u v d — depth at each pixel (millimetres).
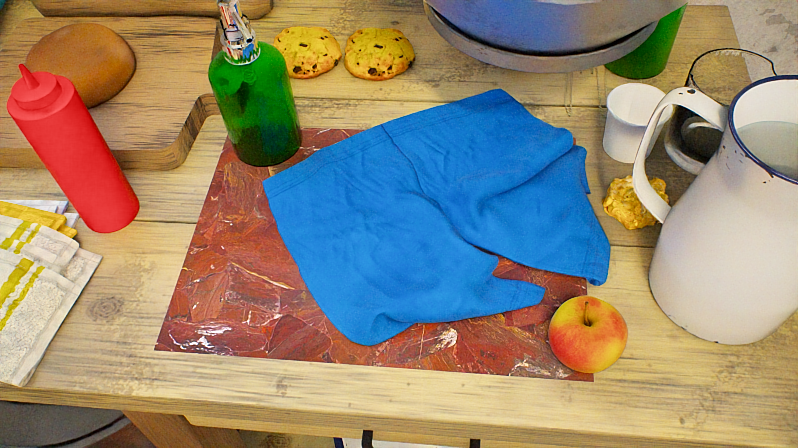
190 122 734
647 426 535
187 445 767
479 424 546
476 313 585
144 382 580
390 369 575
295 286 628
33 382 585
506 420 544
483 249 642
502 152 706
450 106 757
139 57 790
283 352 589
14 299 596
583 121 737
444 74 793
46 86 558
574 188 649
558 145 679
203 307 620
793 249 469
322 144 734
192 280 638
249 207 687
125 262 656
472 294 584
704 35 811
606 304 542
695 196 513
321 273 632
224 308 618
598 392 554
